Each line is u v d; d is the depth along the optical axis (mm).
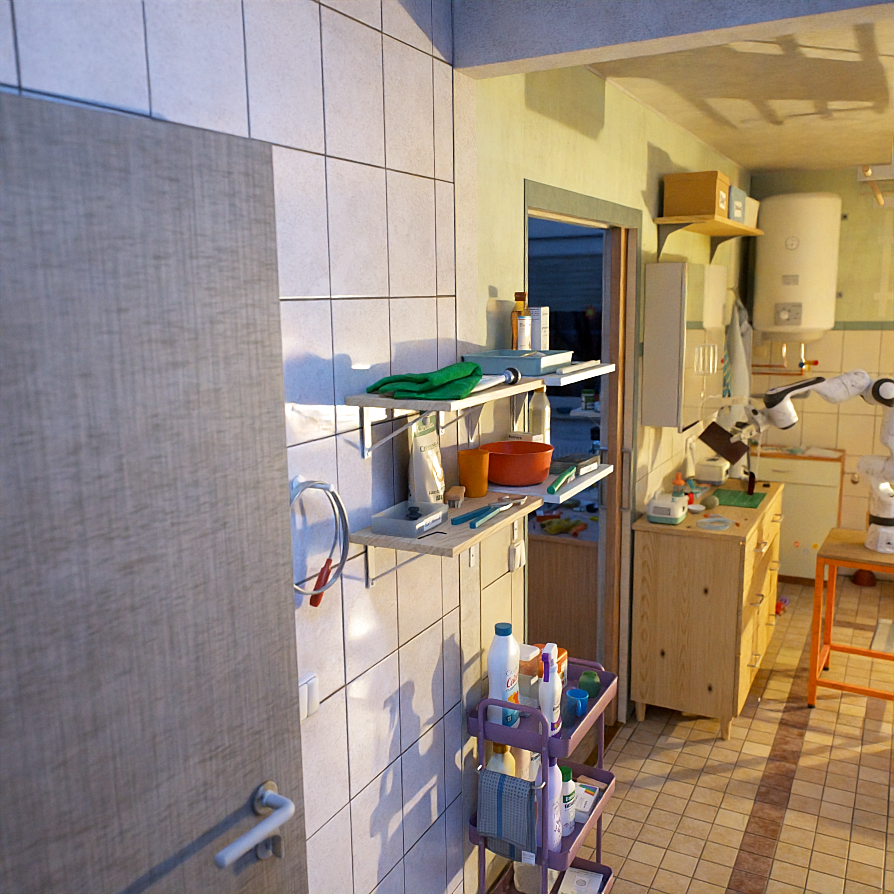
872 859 2735
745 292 5407
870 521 3661
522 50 1851
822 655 3933
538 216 2675
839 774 3215
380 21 1670
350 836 1780
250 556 1321
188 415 1197
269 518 1350
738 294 5201
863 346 5156
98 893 1134
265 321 1308
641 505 3595
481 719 2138
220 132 1316
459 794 2232
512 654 2149
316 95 1512
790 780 3180
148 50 1184
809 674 3700
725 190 3550
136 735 1166
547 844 2112
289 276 1482
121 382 1100
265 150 1279
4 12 997
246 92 1360
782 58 2640
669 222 3430
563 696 2381
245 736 1344
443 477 1873
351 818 1780
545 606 3753
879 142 4222
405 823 1984
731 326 4763
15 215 965
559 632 3741
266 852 1395
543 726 2056
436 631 2053
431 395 1571
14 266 969
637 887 2625
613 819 2964
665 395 3430
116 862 1155
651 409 3466
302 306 1520
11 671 1005
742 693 3473
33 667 1029
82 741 1095
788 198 4805
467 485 1972
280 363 1343
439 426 1984
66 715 1072
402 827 1974
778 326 4940
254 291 1283
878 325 5101
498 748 2200
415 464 1799
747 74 2830
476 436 2169
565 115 2545
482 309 2149
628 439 3411
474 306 2108
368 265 1692
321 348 1577
